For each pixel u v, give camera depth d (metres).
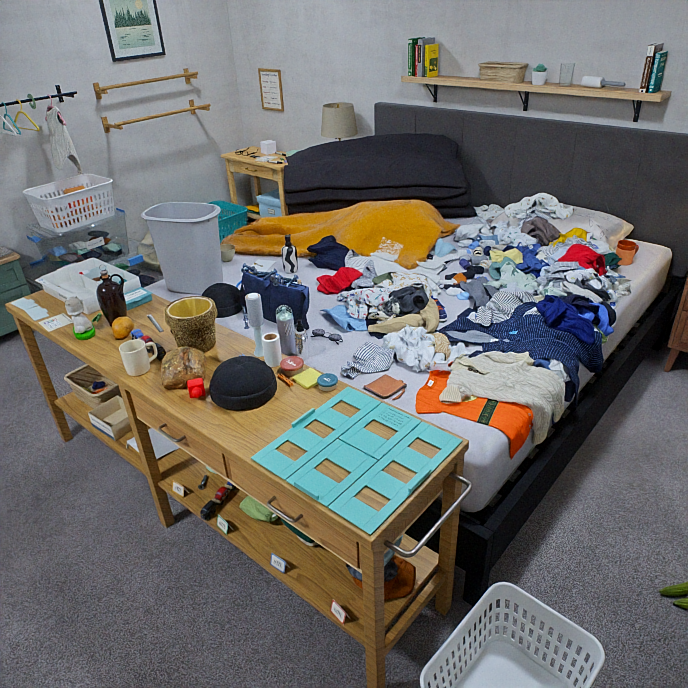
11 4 3.383
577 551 2.126
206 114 4.625
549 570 2.063
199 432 1.653
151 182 4.445
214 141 4.763
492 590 1.749
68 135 3.630
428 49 3.399
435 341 2.207
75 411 2.571
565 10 2.970
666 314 2.982
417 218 2.968
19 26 3.450
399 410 1.691
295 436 1.602
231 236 3.188
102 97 3.959
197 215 2.722
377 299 2.429
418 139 3.524
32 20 3.492
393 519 1.352
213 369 1.912
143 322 2.203
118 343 2.079
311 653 1.841
